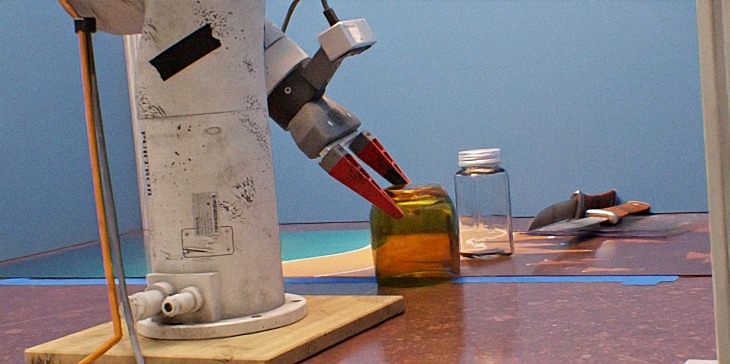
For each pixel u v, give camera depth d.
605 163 1.419
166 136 0.819
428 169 1.524
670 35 1.368
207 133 0.816
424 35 1.505
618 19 1.392
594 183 1.428
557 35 1.428
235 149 0.824
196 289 0.816
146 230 1.699
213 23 0.810
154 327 0.826
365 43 1.037
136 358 0.755
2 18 1.481
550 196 1.455
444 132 1.508
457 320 0.869
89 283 1.215
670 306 0.855
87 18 0.875
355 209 1.578
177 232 0.825
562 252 1.149
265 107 0.853
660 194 1.394
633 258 1.077
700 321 0.798
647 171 1.398
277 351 0.754
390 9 1.522
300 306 0.855
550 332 0.802
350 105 1.564
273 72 1.026
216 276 0.820
